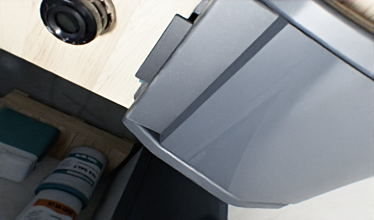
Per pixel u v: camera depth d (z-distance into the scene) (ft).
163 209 3.220
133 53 1.146
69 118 5.733
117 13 1.031
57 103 5.656
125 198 4.528
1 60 5.062
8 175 4.997
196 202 2.601
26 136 5.049
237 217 1.549
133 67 1.198
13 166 4.735
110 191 5.803
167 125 0.856
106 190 6.369
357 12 0.898
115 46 1.136
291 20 0.523
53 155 6.281
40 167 6.107
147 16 1.020
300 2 0.501
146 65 0.772
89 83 1.310
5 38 1.203
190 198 2.766
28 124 5.250
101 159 5.784
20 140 4.937
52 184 4.855
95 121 5.871
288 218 1.231
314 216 1.125
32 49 1.221
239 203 0.898
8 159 4.618
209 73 0.689
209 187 0.889
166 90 0.753
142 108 0.820
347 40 0.506
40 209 4.508
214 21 0.592
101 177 6.684
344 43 0.510
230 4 0.561
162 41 0.710
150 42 1.095
